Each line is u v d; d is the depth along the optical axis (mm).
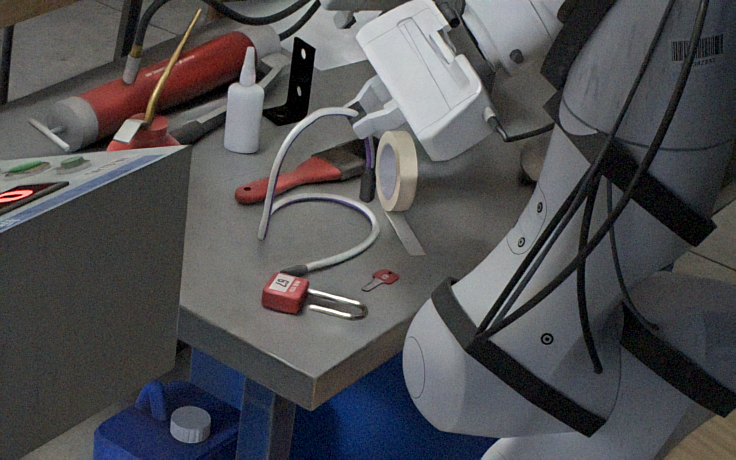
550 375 1068
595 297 1040
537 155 1851
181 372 2939
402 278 1639
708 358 1100
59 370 1350
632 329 1081
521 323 1060
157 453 2034
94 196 1282
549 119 1962
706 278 1139
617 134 983
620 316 1091
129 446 2042
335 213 1740
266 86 1940
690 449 1614
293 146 1862
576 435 1175
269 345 1525
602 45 972
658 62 951
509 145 1898
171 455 2032
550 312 1051
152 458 2025
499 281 1073
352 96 1980
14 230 1226
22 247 1242
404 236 1708
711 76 953
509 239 1084
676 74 952
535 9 1456
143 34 1793
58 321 1319
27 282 1265
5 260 1233
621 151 978
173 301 1435
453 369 1074
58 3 1862
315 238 1694
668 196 995
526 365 1066
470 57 1872
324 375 1496
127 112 1831
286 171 1811
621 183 988
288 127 1901
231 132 1828
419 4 1558
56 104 1796
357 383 2221
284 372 1510
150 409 2108
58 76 3922
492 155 1874
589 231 1024
